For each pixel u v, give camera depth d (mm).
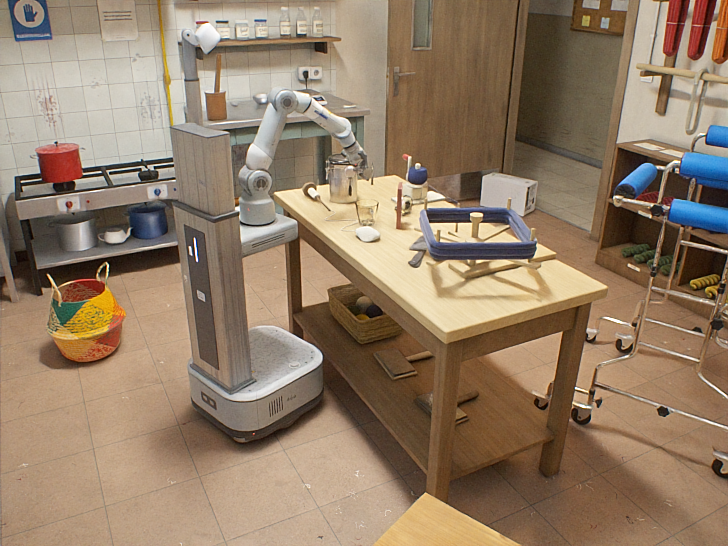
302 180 4676
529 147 6777
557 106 6414
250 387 2368
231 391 2331
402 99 4483
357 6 4348
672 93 3632
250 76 4194
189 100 2155
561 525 2090
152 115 3999
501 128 5000
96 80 3766
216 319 2237
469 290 1933
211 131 2012
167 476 2278
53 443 2424
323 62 4393
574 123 6256
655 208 2133
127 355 3000
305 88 4407
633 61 3826
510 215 2119
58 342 2861
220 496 2195
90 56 3699
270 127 2195
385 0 4425
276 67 4252
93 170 3844
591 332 3115
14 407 2622
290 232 2346
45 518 2083
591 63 5912
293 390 2458
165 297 3544
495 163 5111
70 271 3838
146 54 3840
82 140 3861
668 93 3639
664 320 3367
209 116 3649
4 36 3453
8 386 2755
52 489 2204
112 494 2191
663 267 3632
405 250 2208
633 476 2300
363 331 2701
